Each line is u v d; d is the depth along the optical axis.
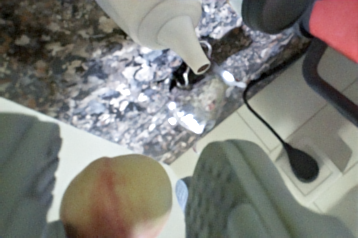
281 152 0.505
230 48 0.403
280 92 0.549
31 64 0.244
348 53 0.398
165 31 0.117
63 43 0.249
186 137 0.507
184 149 0.535
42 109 0.282
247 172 0.051
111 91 0.322
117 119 0.361
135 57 0.309
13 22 0.214
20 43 0.227
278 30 0.227
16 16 0.212
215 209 0.054
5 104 0.708
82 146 0.611
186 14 0.120
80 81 0.287
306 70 0.432
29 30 0.224
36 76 0.255
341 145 0.487
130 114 0.370
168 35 0.118
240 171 0.050
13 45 0.225
